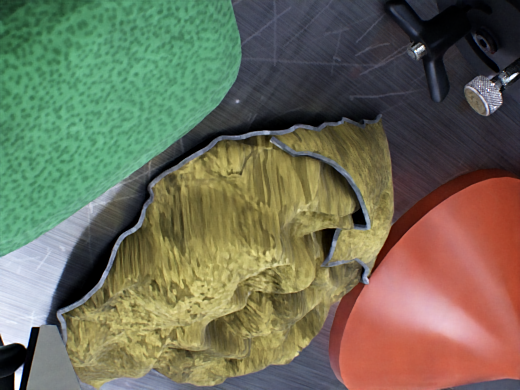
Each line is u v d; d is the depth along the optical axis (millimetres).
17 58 342
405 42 502
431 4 499
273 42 457
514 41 468
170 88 378
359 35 483
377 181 491
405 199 560
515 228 585
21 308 453
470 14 483
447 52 522
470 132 563
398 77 511
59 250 449
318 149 478
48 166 365
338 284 528
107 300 455
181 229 455
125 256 457
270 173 471
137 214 463
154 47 365
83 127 365
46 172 366
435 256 564
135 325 470
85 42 350
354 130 498
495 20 470
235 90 459
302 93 481
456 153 565
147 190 456
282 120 483
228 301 477
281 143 471
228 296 464
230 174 460
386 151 510
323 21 467
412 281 564
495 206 579
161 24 362
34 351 287
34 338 291
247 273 458
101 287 455
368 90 504
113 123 372
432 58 483
